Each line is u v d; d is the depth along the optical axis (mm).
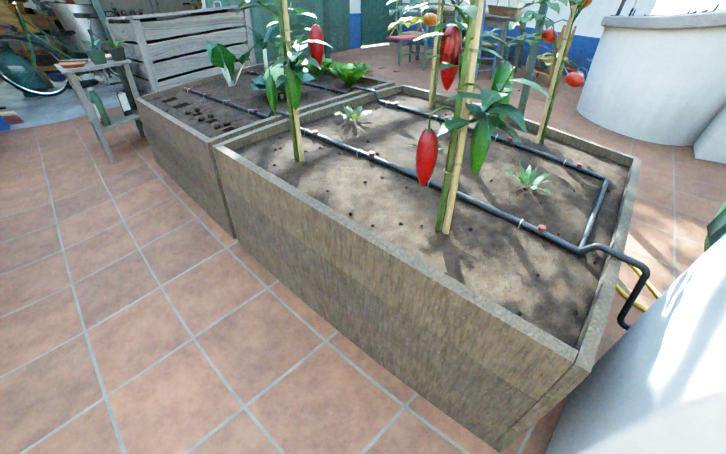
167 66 1750
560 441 611
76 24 4135
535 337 457
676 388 352
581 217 762
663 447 372
